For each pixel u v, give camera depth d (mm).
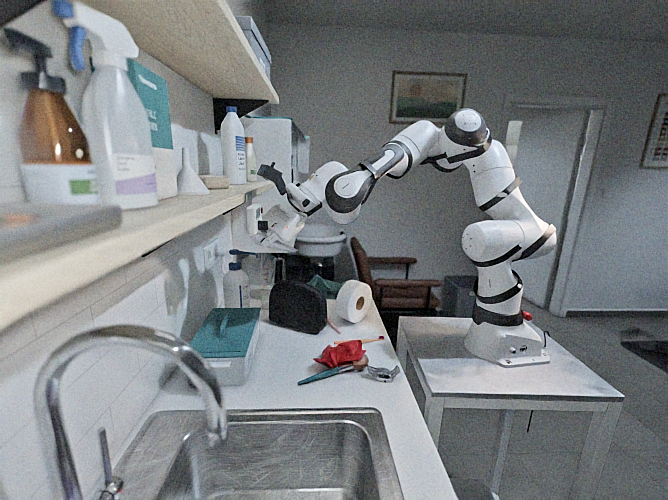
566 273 3015
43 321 418
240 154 953
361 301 1099
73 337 327
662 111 2660
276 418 660
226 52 654
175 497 562
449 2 2006
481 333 867
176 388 744
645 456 1600
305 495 672
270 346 926
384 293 2424
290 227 777
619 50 2527
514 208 818
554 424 1788
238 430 649
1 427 364
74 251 220
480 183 856
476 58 2490
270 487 680
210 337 799
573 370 821
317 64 2444
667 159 2769
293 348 919
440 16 2193
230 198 603
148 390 686
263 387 755
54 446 355
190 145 900
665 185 2838
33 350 404
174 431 622
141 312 655
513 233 775
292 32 2380
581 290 3070
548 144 3213
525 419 1819
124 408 600
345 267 2887
